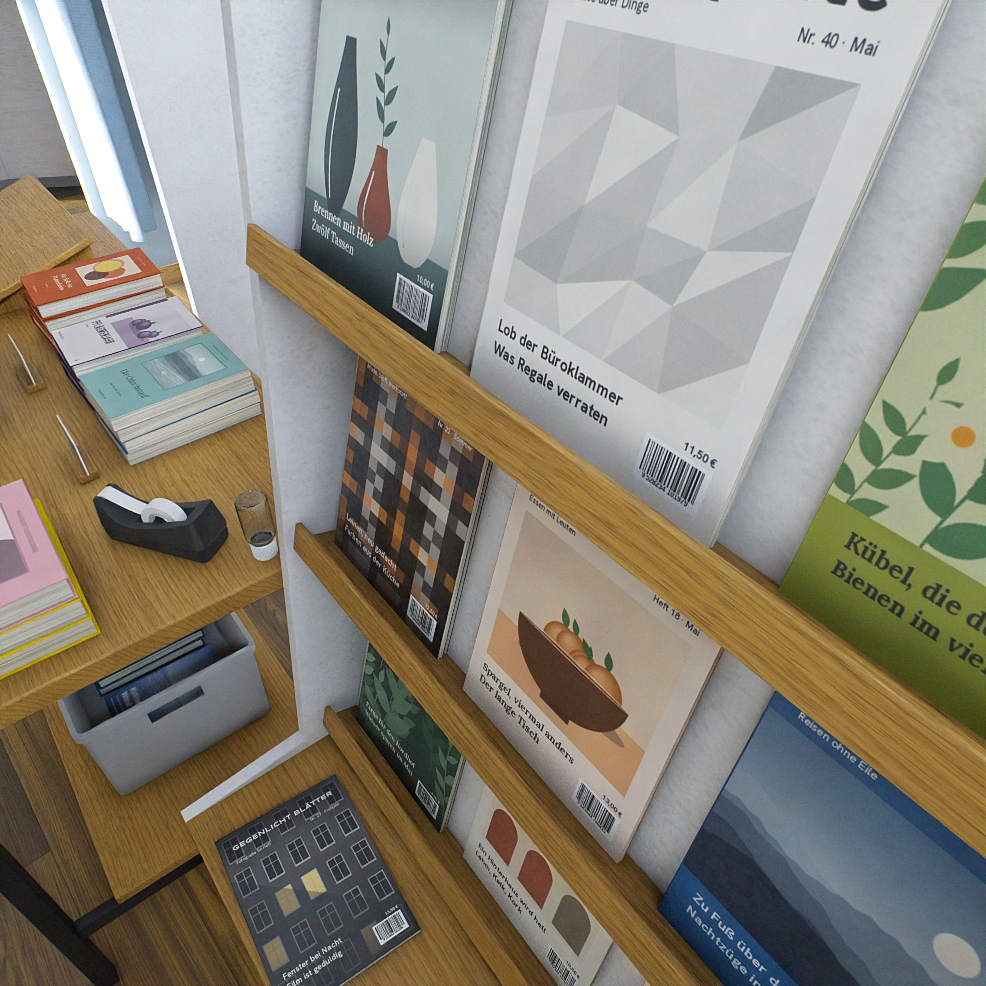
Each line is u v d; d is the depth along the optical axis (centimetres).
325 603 98.3
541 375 48.0
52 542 92.9
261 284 70.7
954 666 33.0
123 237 309.4
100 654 89.0
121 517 100.7
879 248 32.9
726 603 35.7
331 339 78.4
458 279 54.5
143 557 100.7
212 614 95.7
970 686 32.6
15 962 134.0
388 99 54.8
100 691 147.4
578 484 41.7
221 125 210.9
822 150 32.6
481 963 90.4
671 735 55.1
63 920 115.0
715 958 55.7
